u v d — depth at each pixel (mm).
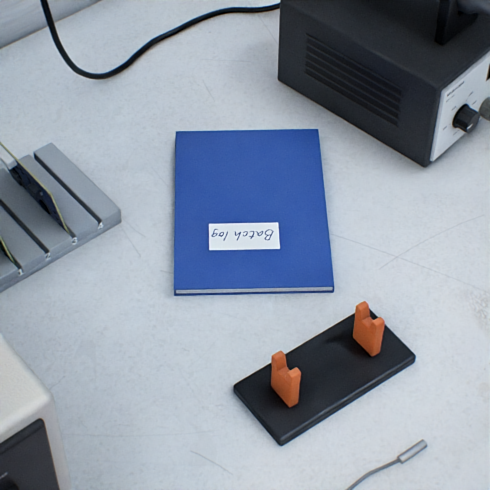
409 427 1003
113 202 1144
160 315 1080
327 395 1009
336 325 1058
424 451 987
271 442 992
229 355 1051
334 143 1229
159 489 963
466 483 968
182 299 1092
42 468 724
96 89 1282
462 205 1172
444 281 1108
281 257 1113
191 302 1090
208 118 1253
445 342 1061
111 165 1206
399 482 968
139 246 1134
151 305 1087
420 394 1025
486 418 1009
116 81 1291
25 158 1183
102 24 1355
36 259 1100
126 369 1040
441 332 1069
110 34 1343
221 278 1096
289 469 976
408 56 1143
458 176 1198
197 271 1101
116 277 1109
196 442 992
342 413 1011
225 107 1264
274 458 982
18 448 693
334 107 1240
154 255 1127
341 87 1211
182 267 1104
